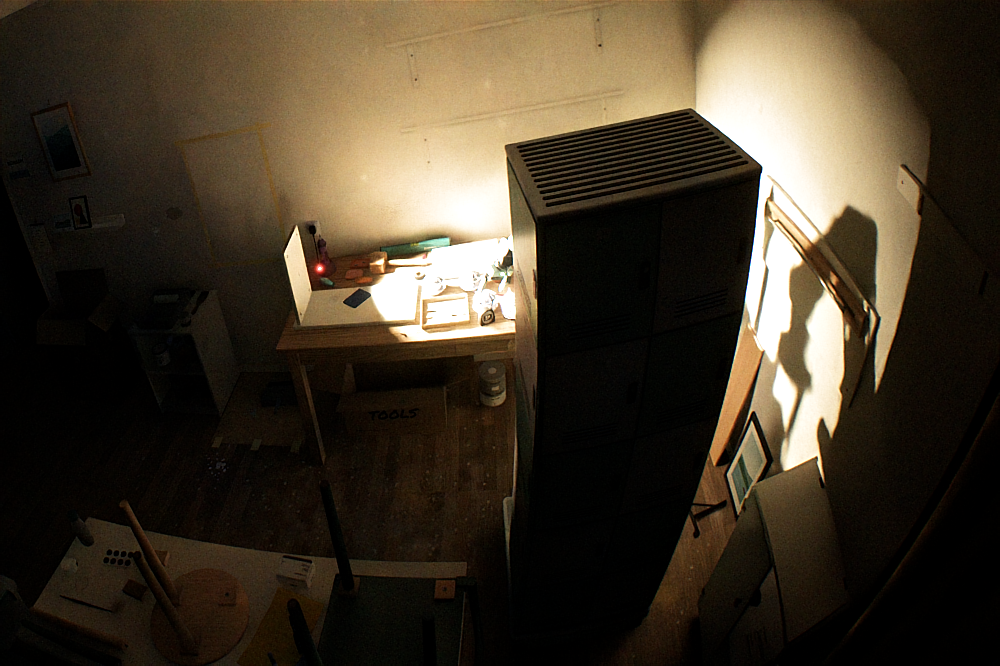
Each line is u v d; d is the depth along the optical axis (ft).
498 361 8.808
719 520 4.646
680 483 3.405
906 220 1.677
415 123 8.758
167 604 3.935
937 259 1.115
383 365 9.888
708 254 2.814
